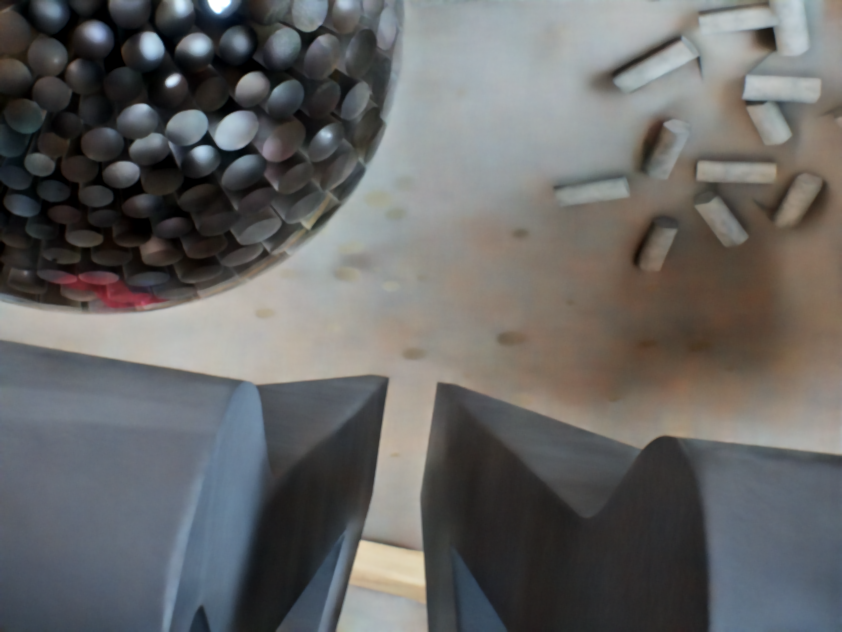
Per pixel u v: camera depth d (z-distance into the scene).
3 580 0.062
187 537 0.062
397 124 0.241
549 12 0.221
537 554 0.092
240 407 0.069
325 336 0.286
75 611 0.061
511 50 0.227
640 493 0.073
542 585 0.090
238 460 0.071
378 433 0.135
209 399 0.066
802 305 0.266
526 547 0.095
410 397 0.299
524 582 0.095
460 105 0.237
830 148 0.236
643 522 0.072
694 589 0.064
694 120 0.234
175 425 0.065
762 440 0.298
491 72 0.231
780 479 0.066
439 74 0.232
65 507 0.063
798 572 0.063
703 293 0.266
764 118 0.229
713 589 0.063
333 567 0.117
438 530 0.127
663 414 0.295
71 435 0.064
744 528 0.064
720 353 0.278
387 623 0.373
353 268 0.270
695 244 0.256
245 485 0.074
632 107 0.234
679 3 0.217
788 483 0.066
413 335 0.283
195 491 0.063
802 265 0.258
